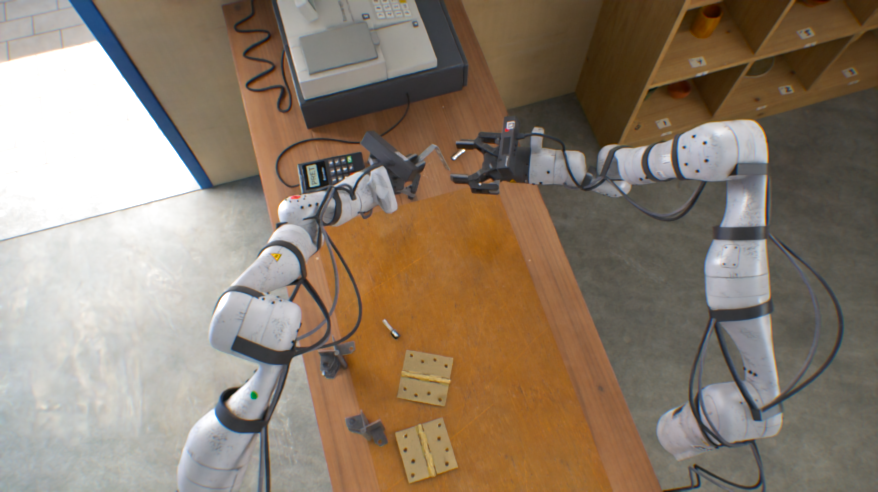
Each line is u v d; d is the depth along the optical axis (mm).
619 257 2468
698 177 1044
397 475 1319
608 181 1306
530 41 2359
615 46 2279
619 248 2482
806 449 2203
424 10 1641
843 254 2469
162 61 1932
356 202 1232
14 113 2723
